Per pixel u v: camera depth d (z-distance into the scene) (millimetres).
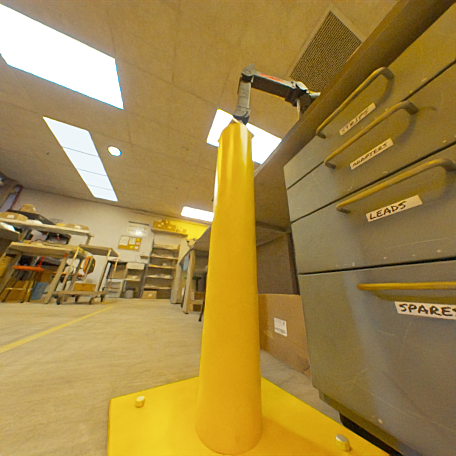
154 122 2378
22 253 2527
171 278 4415
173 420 287
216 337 292
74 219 4308
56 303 2193
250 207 412
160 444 241
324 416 312
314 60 1682
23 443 247
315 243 391
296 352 534
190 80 1889
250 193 430
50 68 1829
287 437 262
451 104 228
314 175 433
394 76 300
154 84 1940
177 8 1409
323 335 333
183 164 3149
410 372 217
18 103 2205
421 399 205
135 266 4102
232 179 426
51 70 1846
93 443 252
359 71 368
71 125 2464
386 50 335
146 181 3691
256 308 331
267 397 362
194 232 5563
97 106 2201
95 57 1726
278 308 658
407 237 244
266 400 352
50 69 1838
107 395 366
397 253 251
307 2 1355
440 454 185
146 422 280
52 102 2176
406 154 263
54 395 358
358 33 1497
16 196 3993
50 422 287
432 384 199
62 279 3292
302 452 238
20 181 3881
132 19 1478
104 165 3260
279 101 2057
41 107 2243
